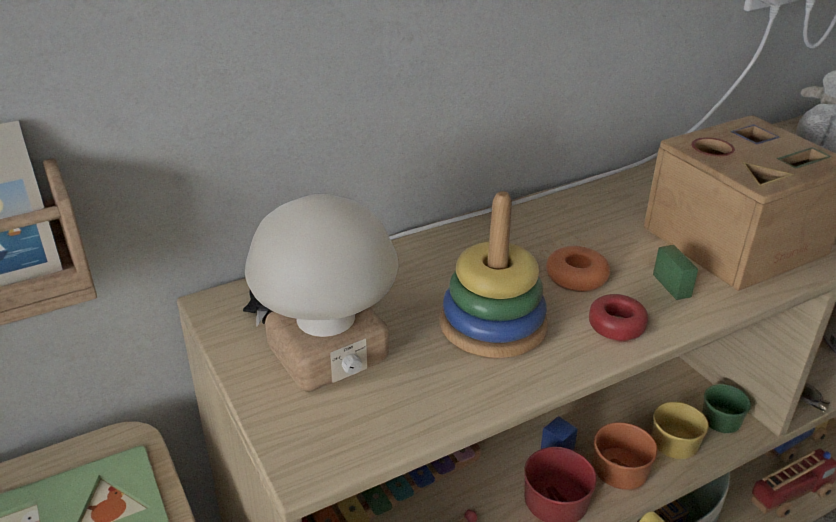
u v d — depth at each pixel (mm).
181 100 835
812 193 906
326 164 961
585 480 1034
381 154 994
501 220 796
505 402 784
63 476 872
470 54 984
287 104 896
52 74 760
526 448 1108
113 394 977
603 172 1210
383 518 1012
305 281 707
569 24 1036
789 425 1144
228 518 1058
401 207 1052
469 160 1068
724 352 1172
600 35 1071
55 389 934
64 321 896
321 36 875
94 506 846
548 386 803
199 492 1132
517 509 1023
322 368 778
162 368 993
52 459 905
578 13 1034
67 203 721
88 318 909
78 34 754
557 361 834
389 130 981
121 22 767
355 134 960
